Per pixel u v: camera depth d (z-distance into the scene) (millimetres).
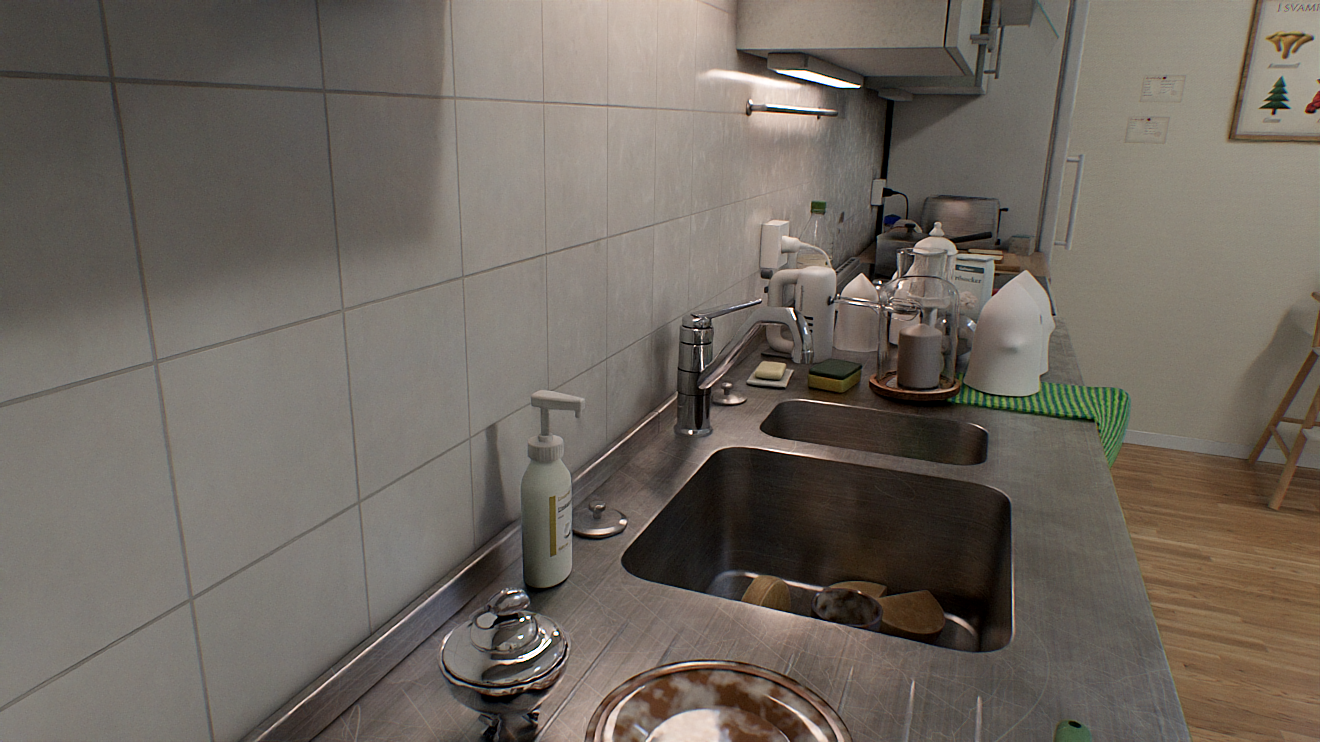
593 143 948
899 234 2532
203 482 514
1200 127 3389
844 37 1324
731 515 1207
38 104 401
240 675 560
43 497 425
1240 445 3613
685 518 1071
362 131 605
